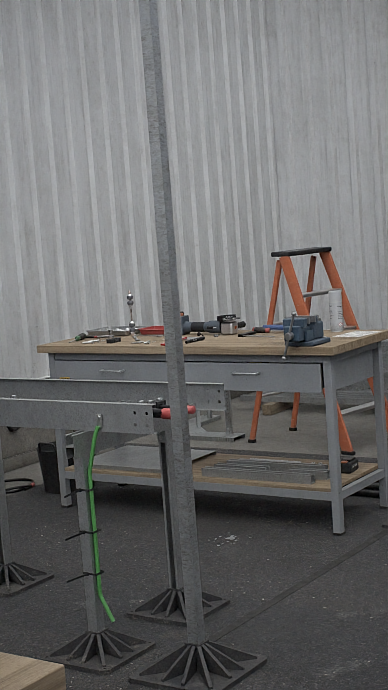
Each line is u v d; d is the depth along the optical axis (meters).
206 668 3.902
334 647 4.157
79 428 4.201
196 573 3.983
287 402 8.949
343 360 5.596
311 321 5.455
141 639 4.285
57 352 6.260
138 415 4.047
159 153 3.810
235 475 5.850
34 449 7.676
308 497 5.584
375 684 3.819
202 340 5.992
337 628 4.338
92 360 6.547
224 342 5.835
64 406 4.225
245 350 5.612
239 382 5.691
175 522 4.614
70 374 6.270
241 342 5.782
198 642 3.995
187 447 3.937
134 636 4.411
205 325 6.220
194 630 3.995
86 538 4.192
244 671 3.963
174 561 4.625
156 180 3.830
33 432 7.667
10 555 5.164
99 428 4.150
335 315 5.915
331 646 4.169
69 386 4.791
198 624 3.994
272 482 5.717
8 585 5.027
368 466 5.902
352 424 8.159
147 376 5.991
